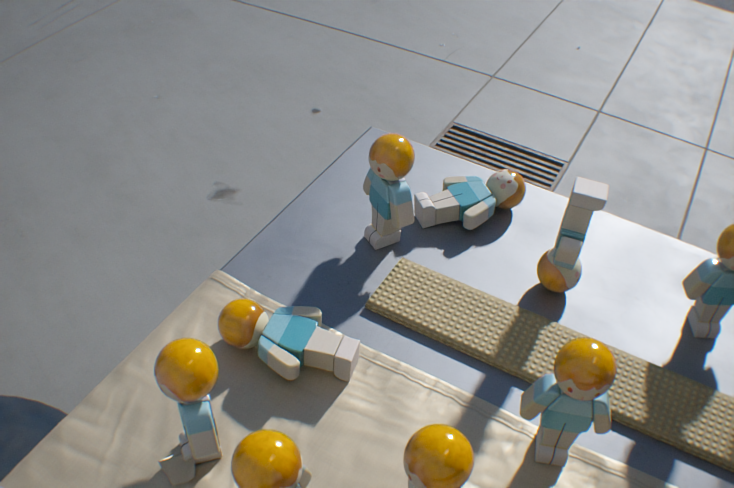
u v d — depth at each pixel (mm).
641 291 466
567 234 421
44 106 2240
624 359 417
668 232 1891
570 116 2308
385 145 434
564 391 325
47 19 2732
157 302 1629
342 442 373
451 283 459
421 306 443
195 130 2157
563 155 2138
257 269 468
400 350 422
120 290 1651
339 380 403
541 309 451
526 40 2715
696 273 417
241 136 2141
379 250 486
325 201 523
